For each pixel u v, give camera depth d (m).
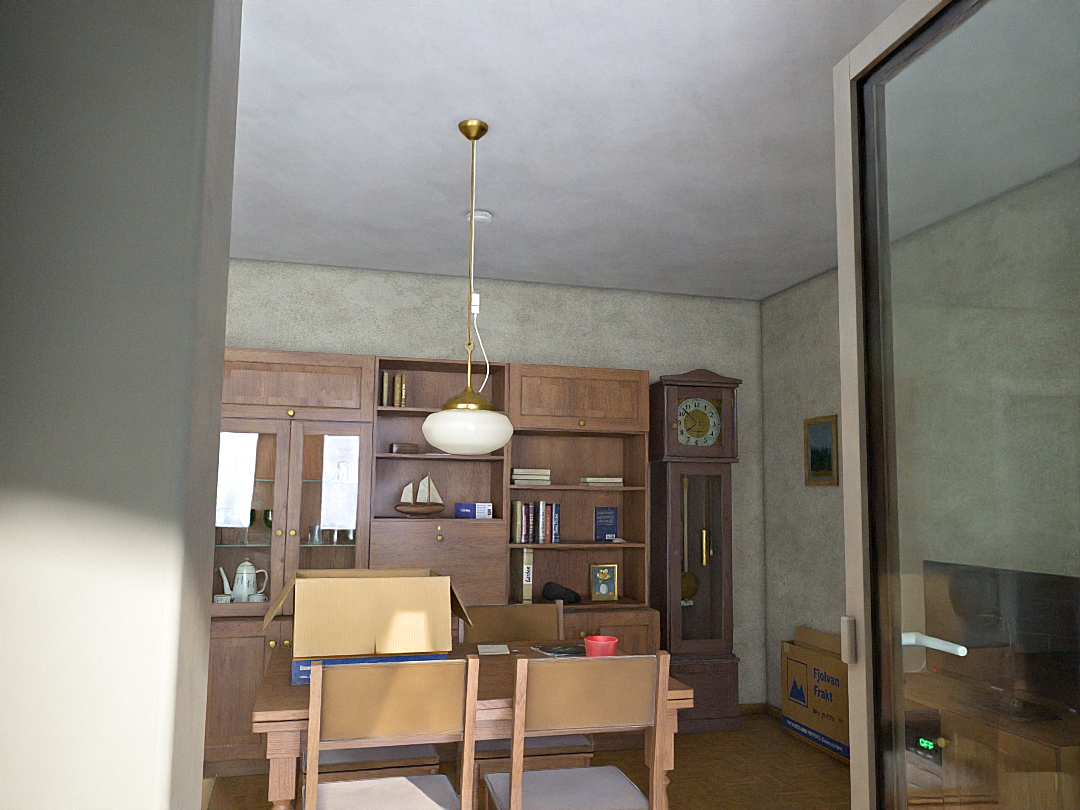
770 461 5.023
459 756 3.045
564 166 3.125
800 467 4.703
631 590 4.639
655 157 3.032
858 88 1.497
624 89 2.529
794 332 4.817
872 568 1.410
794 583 4.718
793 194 3.383
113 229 0.211
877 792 1.375
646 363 4.973
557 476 4.733
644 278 4.712
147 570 0.205
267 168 3.181
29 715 0.196
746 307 5.184
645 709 2.181
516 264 4.459
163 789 0.203
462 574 4.175
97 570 0.203
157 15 0.219
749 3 2.081
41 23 0.211
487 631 3.133
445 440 2.553
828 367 4.475
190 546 0.220
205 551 0.249
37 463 0.201
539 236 3.973
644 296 5.011
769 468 5.031
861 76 1.487
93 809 0.198
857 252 1.471
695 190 3.353
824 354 4.516
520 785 2.100
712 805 3.455
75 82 0.212
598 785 2.378
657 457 4.709
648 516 4.884
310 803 1.989
